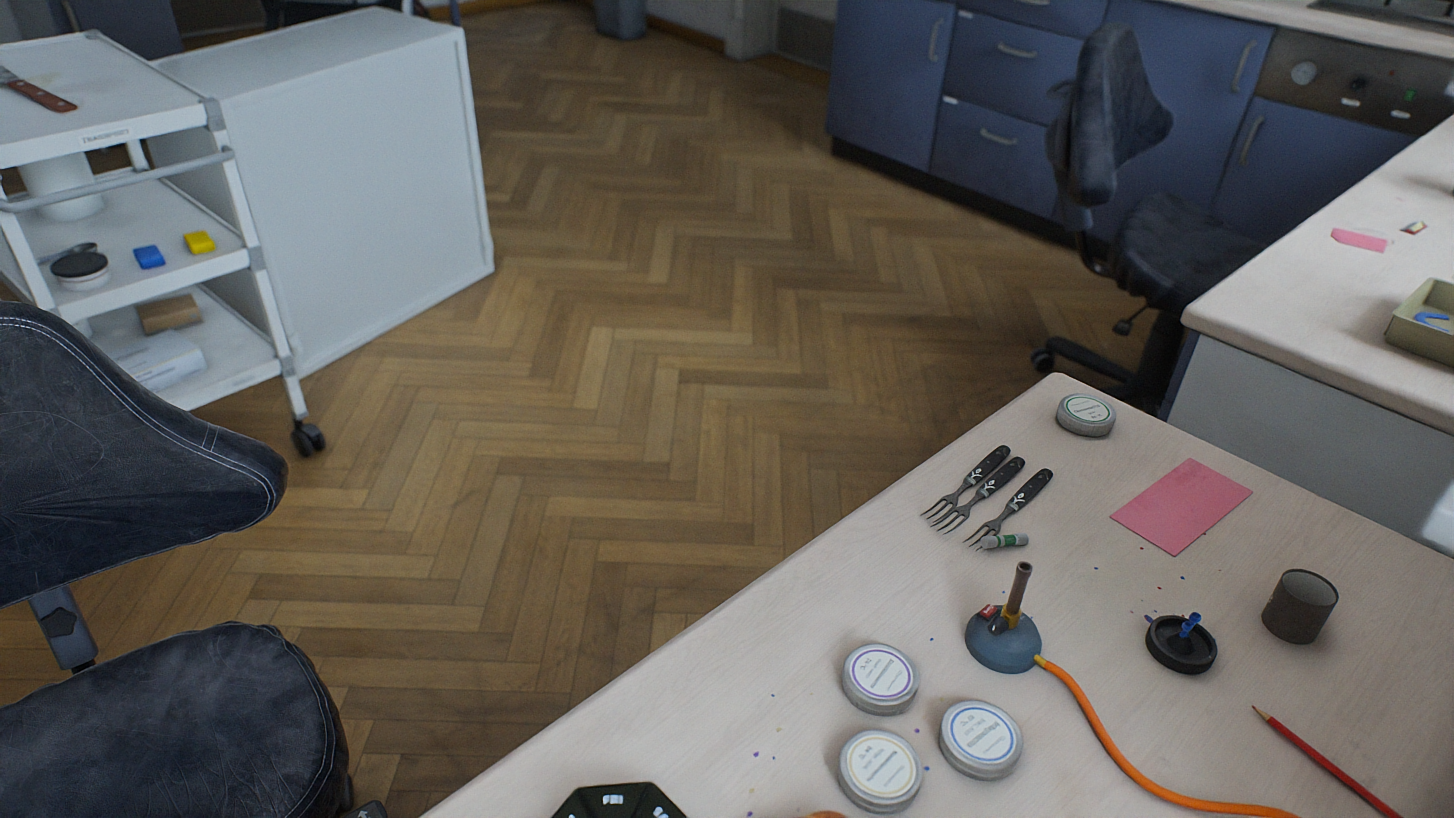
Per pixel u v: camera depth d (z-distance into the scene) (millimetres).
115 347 2282
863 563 1043
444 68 2761
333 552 2152
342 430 2497
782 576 1023
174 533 1195
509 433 2512
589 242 3386
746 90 4727
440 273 3017
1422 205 1904
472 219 3058
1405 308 1487
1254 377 1532
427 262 2954
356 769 1733
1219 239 2312
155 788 1074
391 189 2742
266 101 2333
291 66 2427
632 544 2205
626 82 4751
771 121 4403
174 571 2093
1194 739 884
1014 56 3290
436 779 1722
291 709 1177
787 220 3589
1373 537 1110
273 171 2410
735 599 997
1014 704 906
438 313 2971
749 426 2575
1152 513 1124
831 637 960
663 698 895
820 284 3210
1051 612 998
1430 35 2501
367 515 2249
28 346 1072
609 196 3696
